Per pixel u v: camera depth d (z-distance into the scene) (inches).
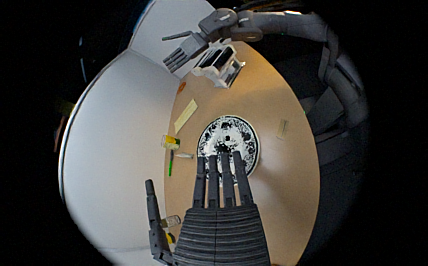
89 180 5.52
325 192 9.32
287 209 4.74
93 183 6.20
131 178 14.98
